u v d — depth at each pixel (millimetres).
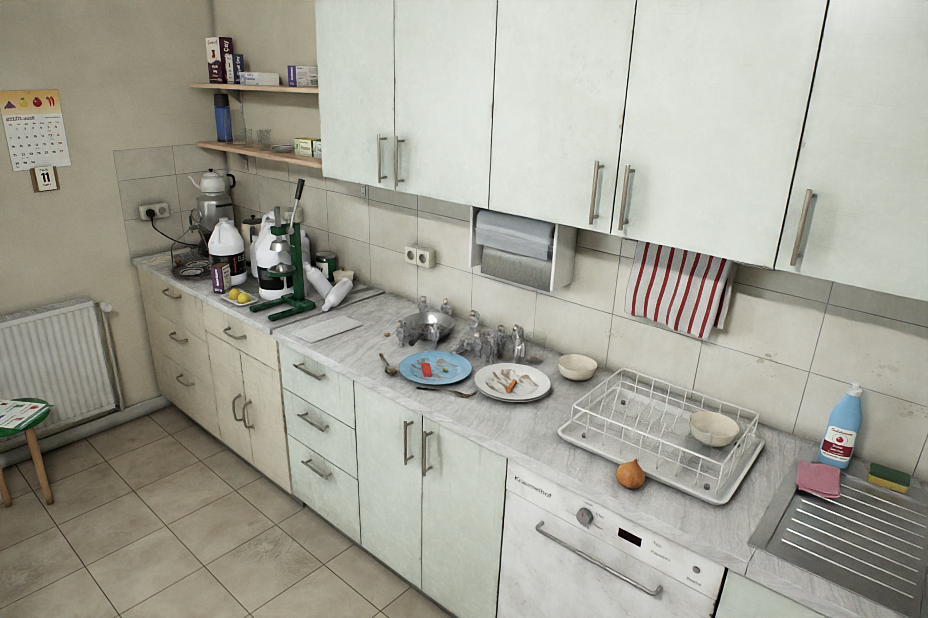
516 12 1554
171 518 2584
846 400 1484
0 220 2599
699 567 1330
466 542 1869
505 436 1654
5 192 2587
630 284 1824
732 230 1341
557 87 1535
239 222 3425
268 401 2512
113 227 2978
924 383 1440
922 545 1282
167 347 3120
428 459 1885
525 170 1666
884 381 1499
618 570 1493
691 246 1414
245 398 2656
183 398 3157
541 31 1522
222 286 2617
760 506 1398
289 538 2501
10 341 2645
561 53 1502
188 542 2455
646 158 1430
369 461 2111
